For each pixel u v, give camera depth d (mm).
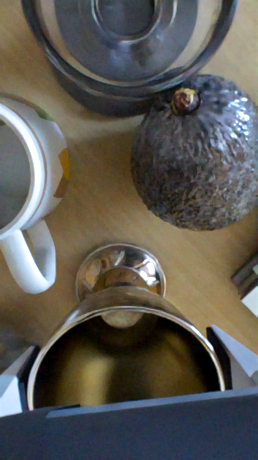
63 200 255
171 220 210
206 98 158
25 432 63
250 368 130
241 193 183
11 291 266
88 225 259
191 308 272
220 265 266
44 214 199
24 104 188
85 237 260
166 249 263
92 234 260
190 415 64
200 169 165
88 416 69
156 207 205
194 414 65
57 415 99
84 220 258
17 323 271
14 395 144
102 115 245
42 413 69
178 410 67
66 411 100
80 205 256
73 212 257
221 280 268
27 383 154
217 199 182
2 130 239
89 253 262
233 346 151
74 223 258
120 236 261
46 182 172
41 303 269
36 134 169
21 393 148
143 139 183
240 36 238
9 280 265
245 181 178
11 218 230
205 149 158
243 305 272
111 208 257
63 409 101
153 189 192
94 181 253
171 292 269
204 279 268
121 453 59
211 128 156
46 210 195
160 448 59
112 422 65
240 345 151
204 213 192
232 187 177
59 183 196
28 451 59
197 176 169
